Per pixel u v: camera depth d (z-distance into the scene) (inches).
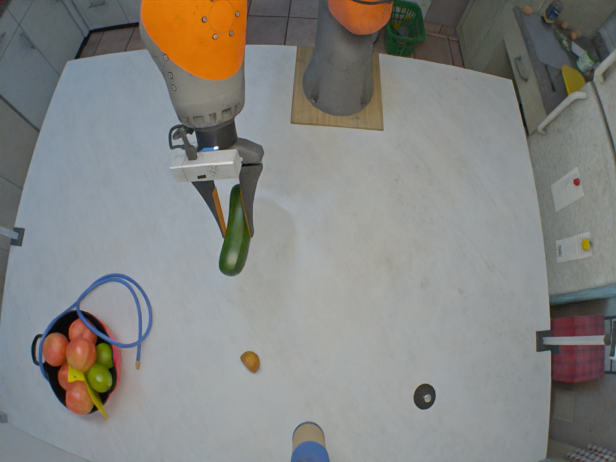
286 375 30.30
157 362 29.82
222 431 28.49
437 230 34.80
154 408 28.57
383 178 36.06
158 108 37.28
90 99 37.48
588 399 46.26
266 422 28.99
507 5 56.76
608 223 27.74
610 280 26.89
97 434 27.17
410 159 36.87
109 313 30.71
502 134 38.77
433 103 39.23
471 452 28.65
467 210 35.62
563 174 36.04
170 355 30.10
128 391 28.78
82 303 30.73
